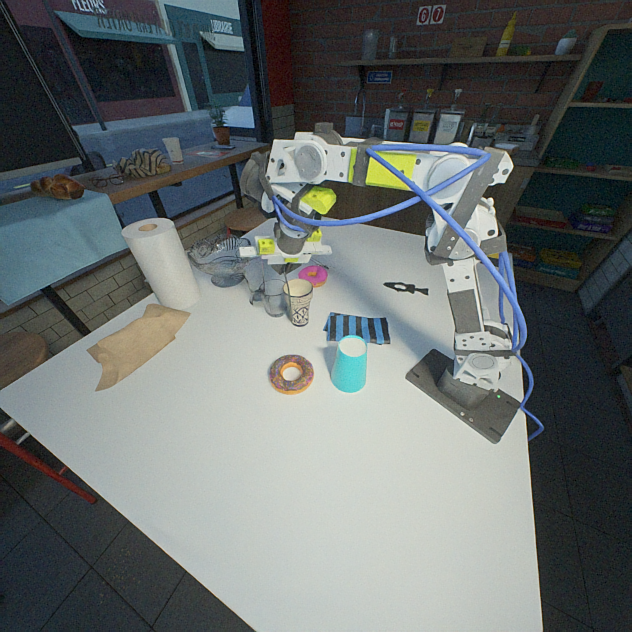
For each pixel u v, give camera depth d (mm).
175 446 494
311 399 564
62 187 958
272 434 510
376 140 347
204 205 1987
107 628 847
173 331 688
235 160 1589
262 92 2112
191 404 557
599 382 1507
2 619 862
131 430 517
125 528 1034
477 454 480
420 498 431
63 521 1051
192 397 569
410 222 2123
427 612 340
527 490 438
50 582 925
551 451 1234
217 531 402
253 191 432
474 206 309
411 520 410
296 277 905
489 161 280
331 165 353
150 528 405
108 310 1511
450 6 1673
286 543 391
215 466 468
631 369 1450
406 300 809
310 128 2493
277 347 672
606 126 1689
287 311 775
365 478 453
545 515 1055
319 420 530
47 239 914
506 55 1697
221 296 830
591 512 1062
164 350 668
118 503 429
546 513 1060
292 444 496
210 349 669
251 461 474
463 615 338
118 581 925
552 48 1601
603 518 1047
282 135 2420
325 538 395
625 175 1625
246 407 551
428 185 316
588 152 1794
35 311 1219
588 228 1862
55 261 956
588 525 1034
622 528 1024
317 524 407
